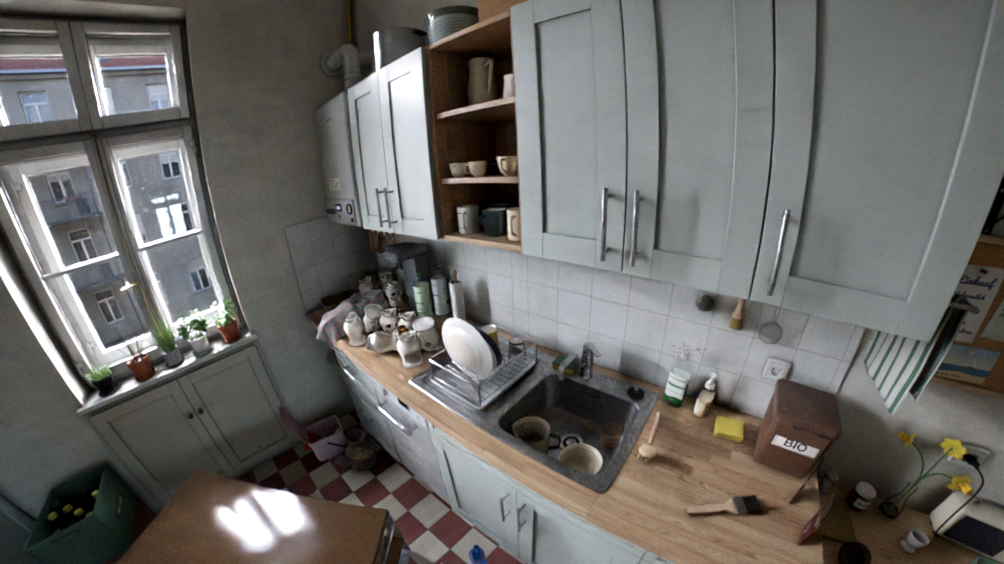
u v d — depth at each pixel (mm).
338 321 1595
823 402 627
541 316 1394
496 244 1002
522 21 656
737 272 558
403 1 1277
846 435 668
